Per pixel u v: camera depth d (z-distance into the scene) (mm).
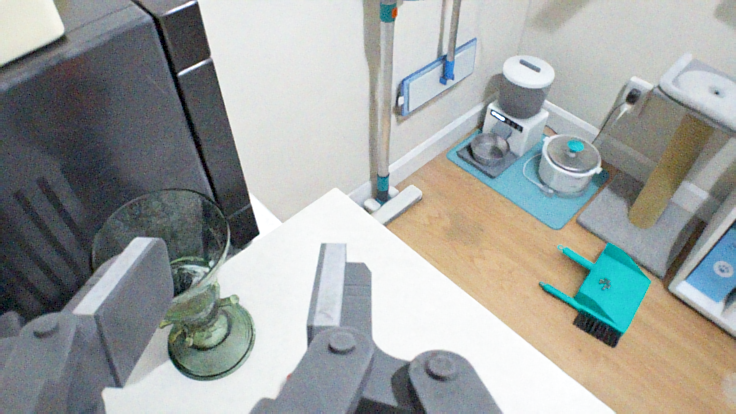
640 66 1460
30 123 256
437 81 1427
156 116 315
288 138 1174
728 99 1120
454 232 1536
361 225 421
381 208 1547
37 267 309
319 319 99
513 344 347
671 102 1127
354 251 403
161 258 131
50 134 268
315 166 1314
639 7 1361
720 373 1197
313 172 1323
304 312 367
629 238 1480
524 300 1371
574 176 1531
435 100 1567
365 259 398
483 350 344
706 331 1282
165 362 340
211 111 346
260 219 509
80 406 94
